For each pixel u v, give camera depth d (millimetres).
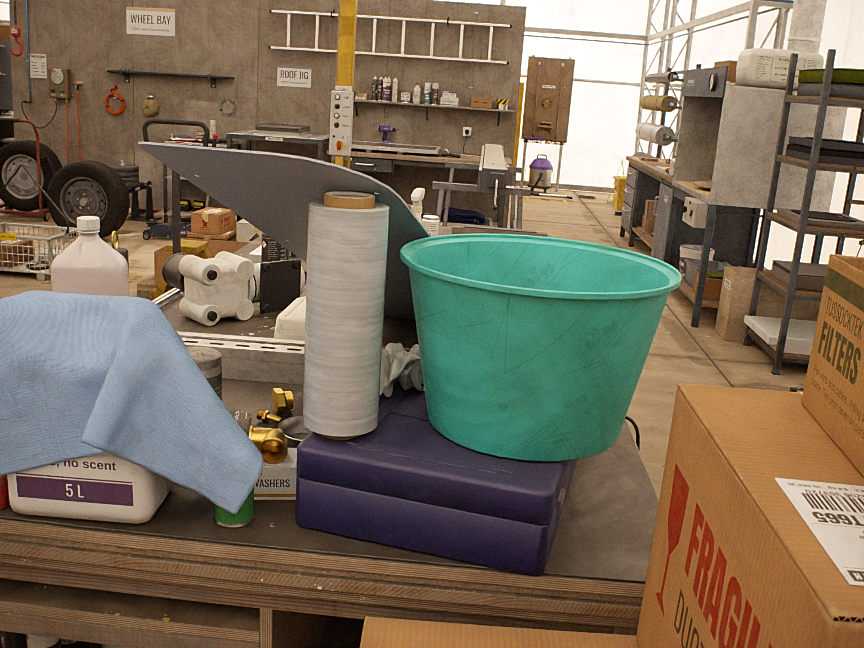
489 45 7977
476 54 8092
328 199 1009
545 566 1019
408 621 943
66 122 8519
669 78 9283
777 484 635
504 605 1032
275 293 2015
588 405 1031
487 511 1004
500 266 1287
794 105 5376
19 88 8456
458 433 1081
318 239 1005
